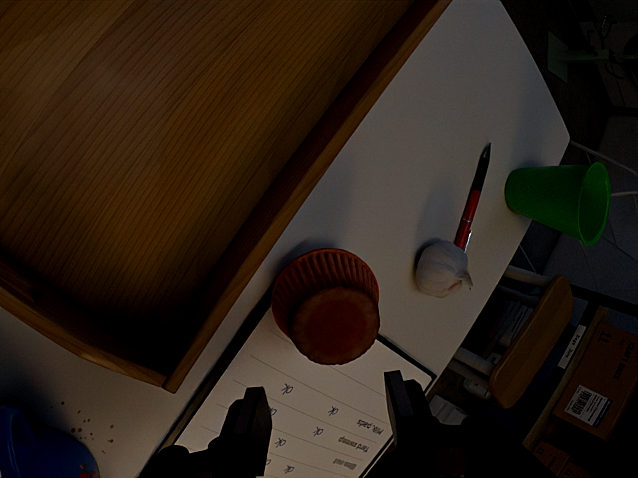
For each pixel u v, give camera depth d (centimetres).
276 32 27.1
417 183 37.3
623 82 183.7
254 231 26.9
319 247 33.3
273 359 32.5
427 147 37.2
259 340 31.6
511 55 41.4
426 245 39.3
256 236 26.3
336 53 29.8
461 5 36.4
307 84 29.2
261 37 26.7
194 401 29.7
